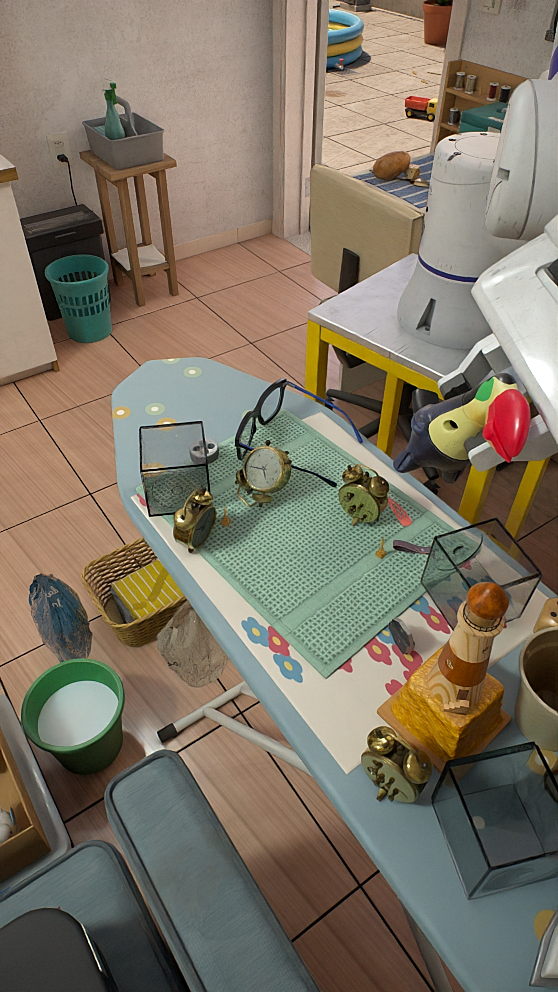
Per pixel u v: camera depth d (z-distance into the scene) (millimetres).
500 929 507
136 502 823
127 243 2657
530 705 575
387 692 644
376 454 887
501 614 488
